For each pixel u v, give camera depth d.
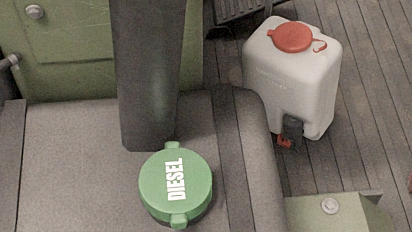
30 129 0.543
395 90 0.944
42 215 0.493
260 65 0.778
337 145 0.883
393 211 0.824
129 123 0.477
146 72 0.406
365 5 1.055
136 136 0.499
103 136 0.539
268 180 0.516
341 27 1.027
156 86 0.423
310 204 0.632
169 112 0.465
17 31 0.514
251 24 1.030
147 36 0.367
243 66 0.808
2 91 0.582
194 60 0.578
